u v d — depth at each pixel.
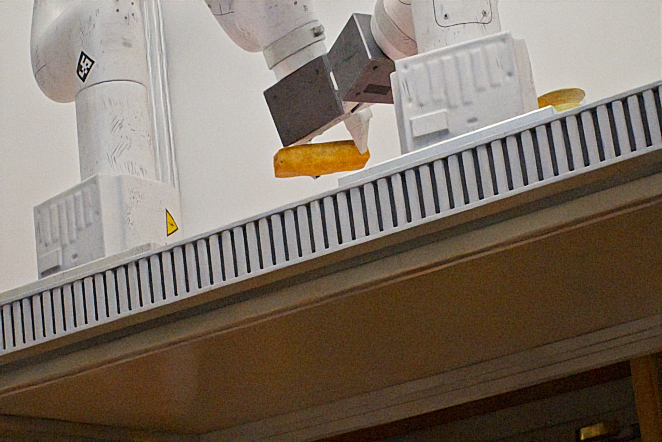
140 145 1.284
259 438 1.951
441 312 1.432
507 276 1.321
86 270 1.183
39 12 1.411
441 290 1.328
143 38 1.329
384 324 1.438
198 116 2.136
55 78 1.367
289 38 1.482
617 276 1.422
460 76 1.065
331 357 1.569
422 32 1.136
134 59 1.306
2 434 1.565
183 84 2.159
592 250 1.280
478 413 2.224
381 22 1.352
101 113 1.278
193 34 2.165
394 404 1.860
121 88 1.287
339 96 1.476
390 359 1.653
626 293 1.525
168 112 2.151
